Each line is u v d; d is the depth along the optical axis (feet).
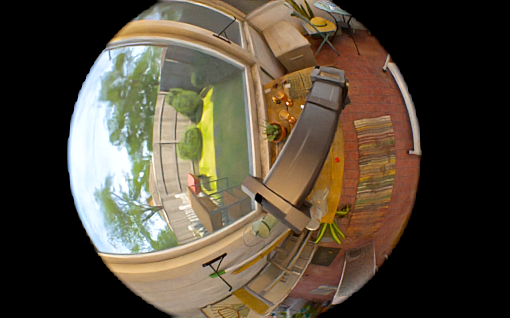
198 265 0.750
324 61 2.135
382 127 1.054
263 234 0.995
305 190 0.270
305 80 1.221
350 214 2.056
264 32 2.190
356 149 2.098
